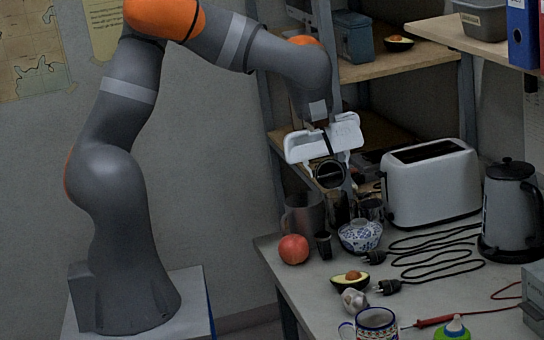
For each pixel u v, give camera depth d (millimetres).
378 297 1911
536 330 1674
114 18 3005
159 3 1792
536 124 2117
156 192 3264
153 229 3310
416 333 1747
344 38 2401
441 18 2132
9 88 2981
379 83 3177
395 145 2714
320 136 1977
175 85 3148
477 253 2042
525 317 1708
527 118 2154
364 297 1841
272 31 3105
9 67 2958
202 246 3393
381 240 2189
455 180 2190
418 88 2817
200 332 1892
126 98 1840
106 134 1892
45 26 2948
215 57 1894
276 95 3274
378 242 2104
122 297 1916
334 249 2180
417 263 2032
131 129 1902
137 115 1865
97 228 1860
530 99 2118
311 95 1927
